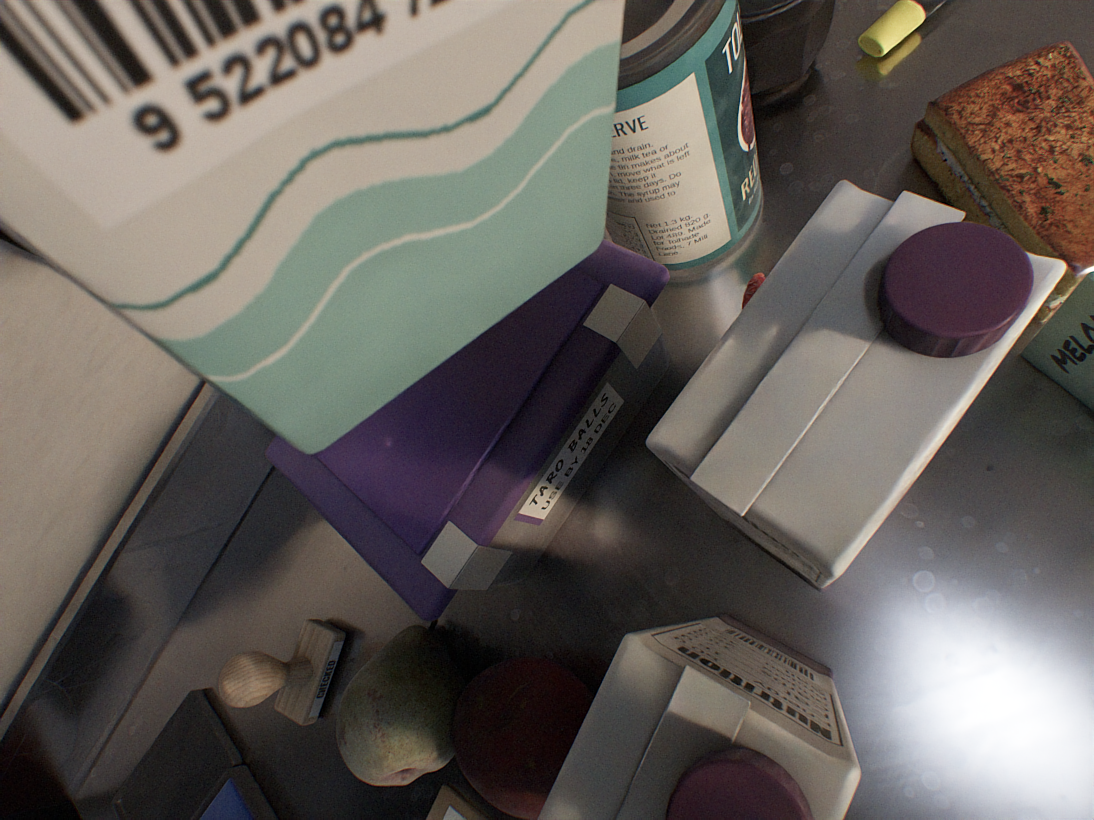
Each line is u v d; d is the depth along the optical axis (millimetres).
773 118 395
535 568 368
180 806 416
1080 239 262
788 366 150
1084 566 266
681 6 239
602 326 278
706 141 284
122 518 411
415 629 357
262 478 474
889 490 134
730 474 147
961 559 285
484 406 287
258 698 345
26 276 323
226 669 345
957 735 266
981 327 125
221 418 423
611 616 342
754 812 116
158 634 460
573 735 280
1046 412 289
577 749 144
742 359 156
